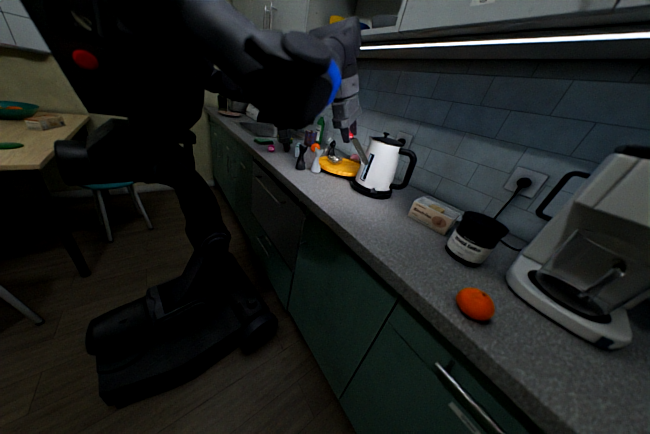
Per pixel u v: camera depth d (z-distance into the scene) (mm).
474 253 501
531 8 421
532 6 420
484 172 778
